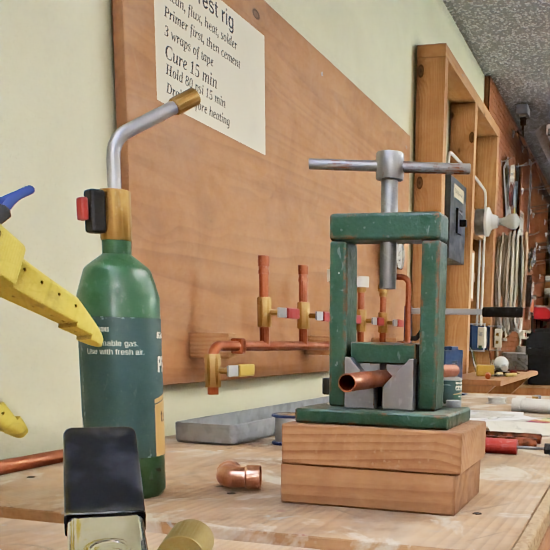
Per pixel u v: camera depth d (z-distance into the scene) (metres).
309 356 1.682
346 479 0.727
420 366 0.736
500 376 2.701
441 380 0.754
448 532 0.646
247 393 1.466
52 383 0.971
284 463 0.742
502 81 3.389
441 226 0.712
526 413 1.743
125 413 0.723
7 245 0.323
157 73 1.098
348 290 0.748
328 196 1.722
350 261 0.748
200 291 1.246
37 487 0.793
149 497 0.754
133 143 1.058
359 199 1.910
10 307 0.898
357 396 0.748
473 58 3.093
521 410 1.741
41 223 0.935
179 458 0.999
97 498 0.305
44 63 0.922
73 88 0.971
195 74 1.189
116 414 0.721
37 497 0.745
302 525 0.658
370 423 0.722
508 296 3.733
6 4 0.863
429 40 2.477
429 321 0.726
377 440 0.710
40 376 0.951
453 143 2.792
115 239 0.717
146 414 0.735
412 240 0.723
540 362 3.510
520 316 2.132
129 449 0.331
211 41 1.225
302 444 0.731
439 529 0.655
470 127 2.768
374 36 1.993
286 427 0.733
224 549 0.504
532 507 0.751
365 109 1.907
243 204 1.360
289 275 1.558
